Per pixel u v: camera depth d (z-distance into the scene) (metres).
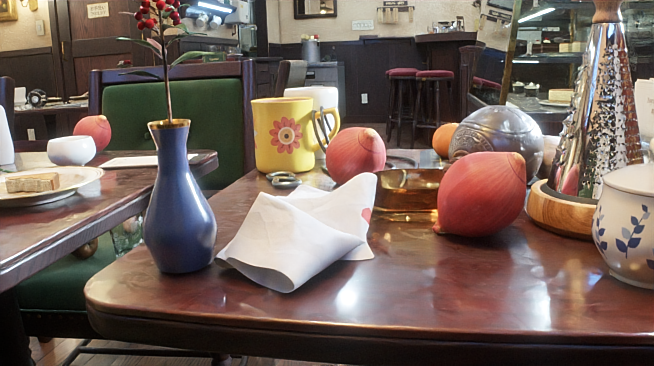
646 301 0.296
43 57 3.926
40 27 3.852
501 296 0.317
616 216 0.311
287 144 0.680
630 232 0.301
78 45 3.849
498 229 0.403
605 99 0.399
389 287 0.339
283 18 6.391
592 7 1.475
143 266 0.387
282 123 0.673
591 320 0.279
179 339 0.318
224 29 4.599
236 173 1.311
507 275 0.348
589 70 0.409
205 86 1.304
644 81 0.563
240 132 1.320
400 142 4.916
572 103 0.427
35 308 0.930
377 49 6.273
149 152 0.931
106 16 3.757
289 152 0.683
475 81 2.533
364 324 0.292
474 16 5.975
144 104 1.310
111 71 1.337
